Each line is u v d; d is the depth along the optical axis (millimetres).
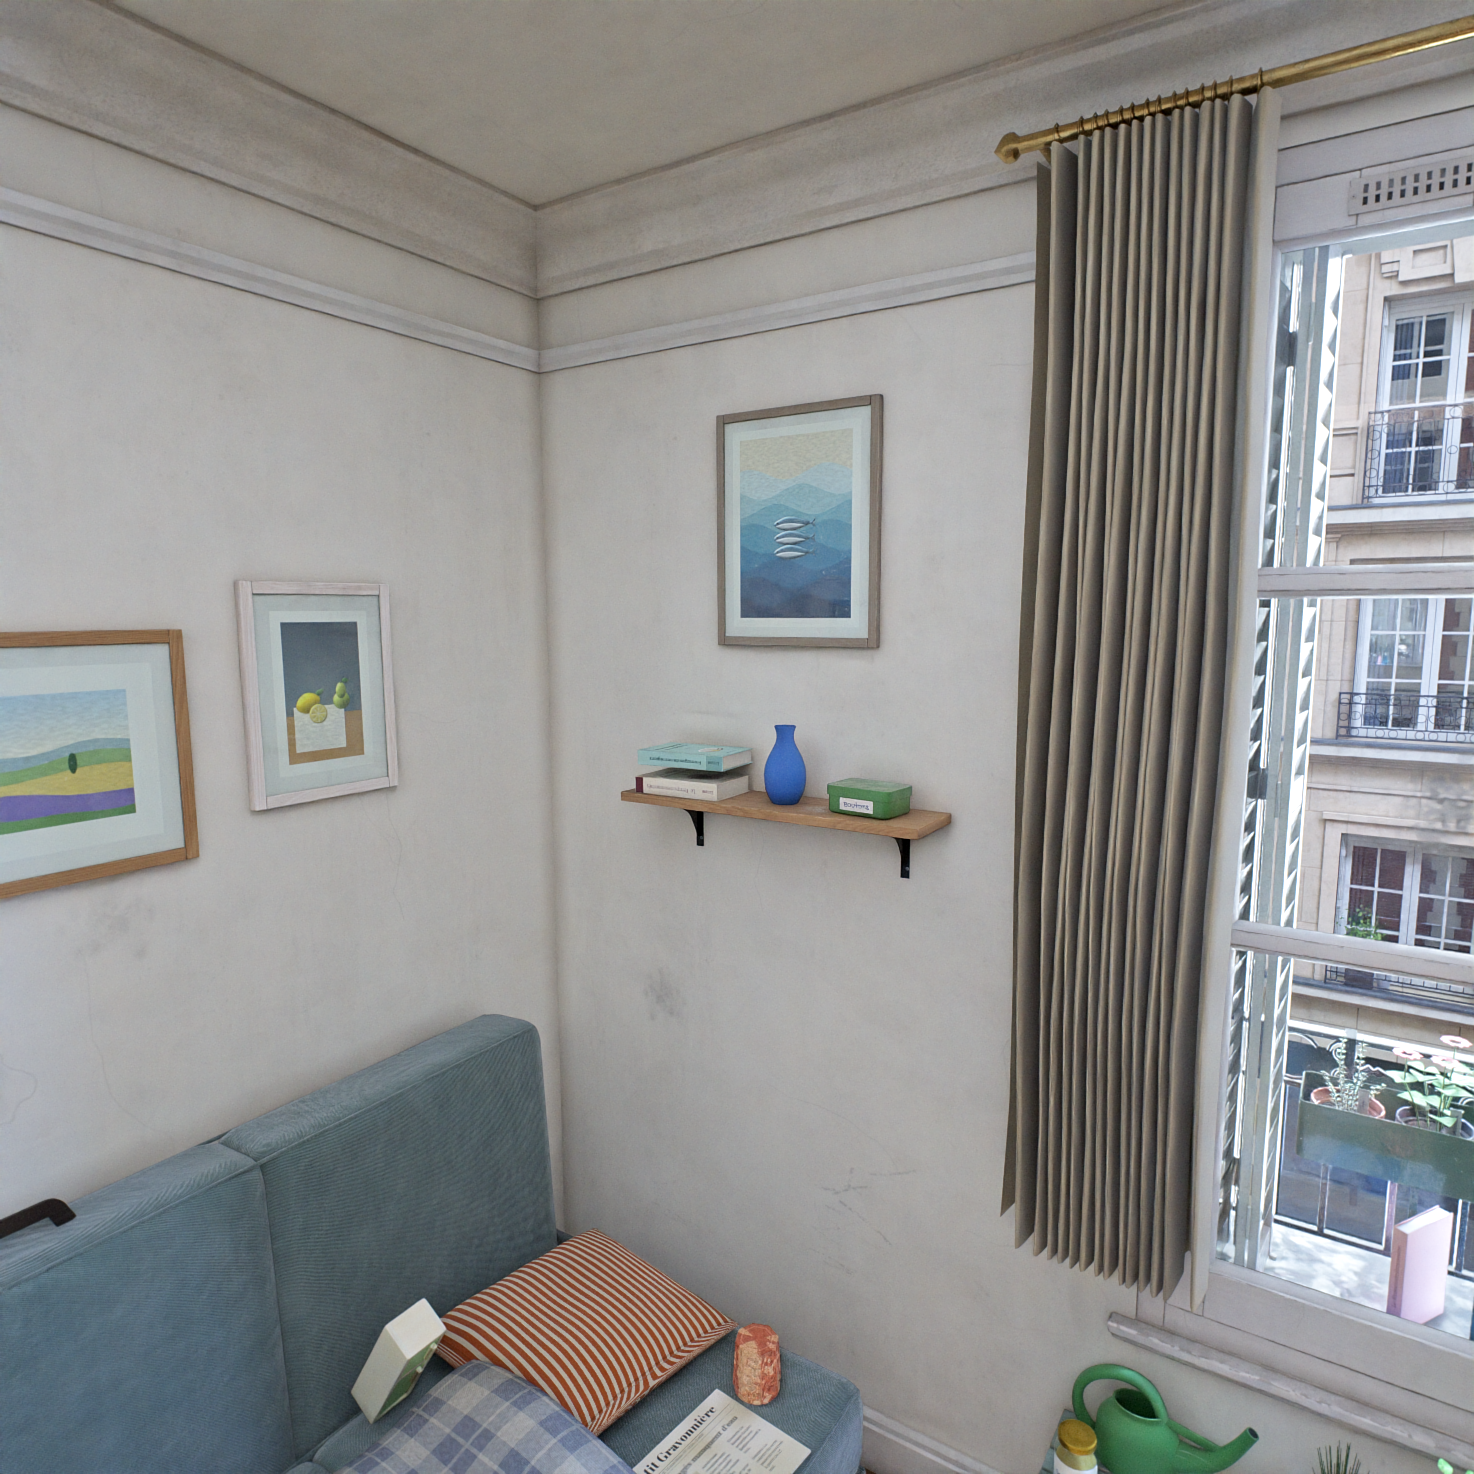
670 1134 2256
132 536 1517
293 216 1700
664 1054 2238
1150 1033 1462
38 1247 1333
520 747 2245
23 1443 1271
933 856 1817
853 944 1932
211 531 1619
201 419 1593
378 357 1862
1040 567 1482
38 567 1413
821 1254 2059
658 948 2212
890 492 1783
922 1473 1964
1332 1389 1548
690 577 2049
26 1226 1349
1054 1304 1785
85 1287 1333
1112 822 1466
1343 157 1363
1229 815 1395
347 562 1836
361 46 1432
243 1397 1518
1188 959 1440
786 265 1846
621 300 2066
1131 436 1419
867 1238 1991
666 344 2005
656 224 1945
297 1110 1703
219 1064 1693
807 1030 2015
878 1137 1950
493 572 2140
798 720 1944
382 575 1902
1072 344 1496
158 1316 1412
